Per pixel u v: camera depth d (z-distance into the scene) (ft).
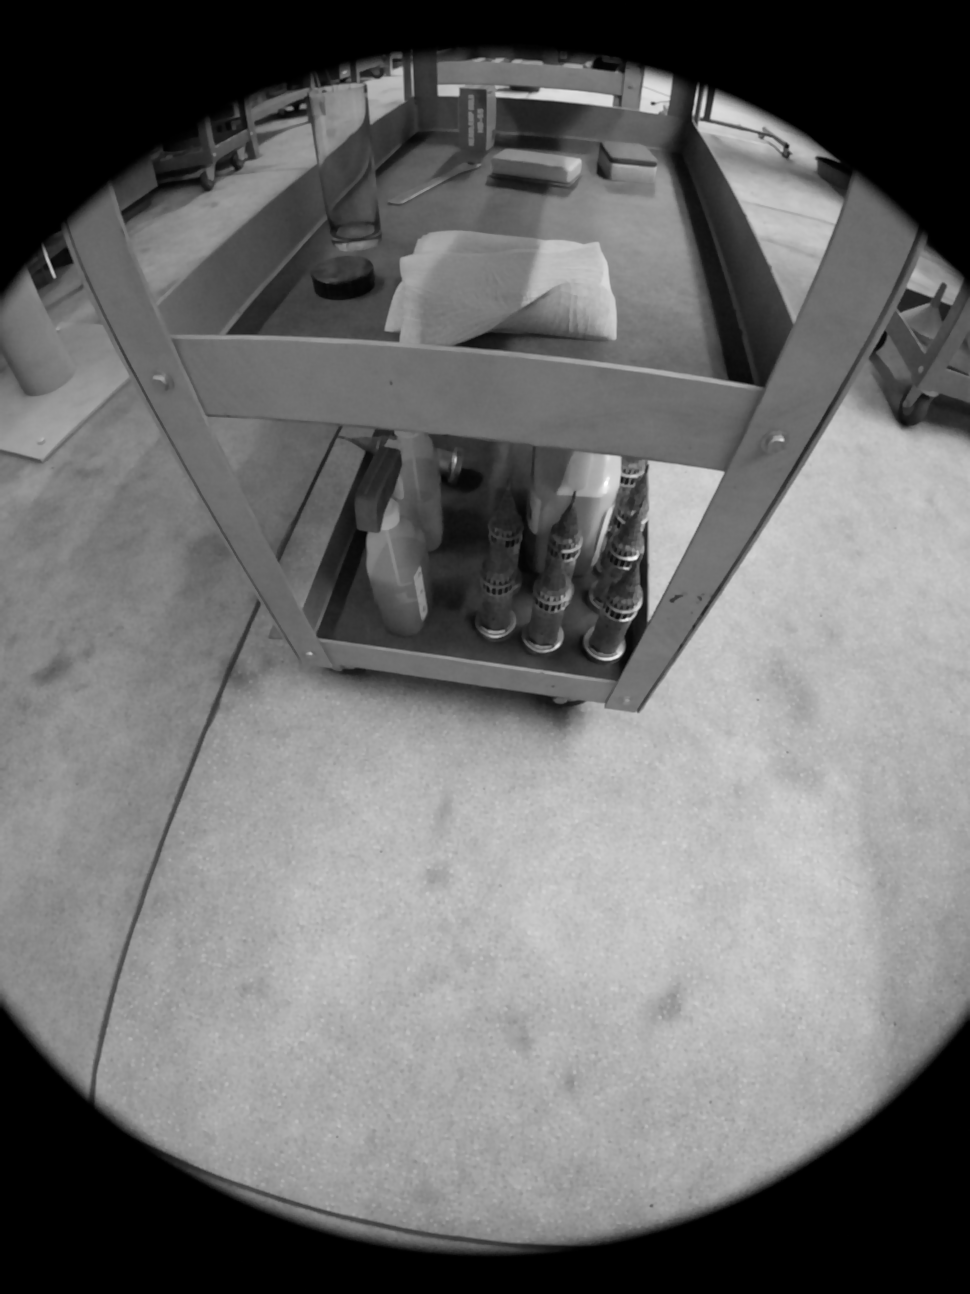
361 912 2.186
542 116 2.323
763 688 2.742
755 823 2.392
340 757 2.524
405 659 2.135
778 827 2.381
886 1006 1.975
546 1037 1.963
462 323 1.292
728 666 2.805
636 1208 1.628
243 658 2.782
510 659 2.296
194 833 2.326
